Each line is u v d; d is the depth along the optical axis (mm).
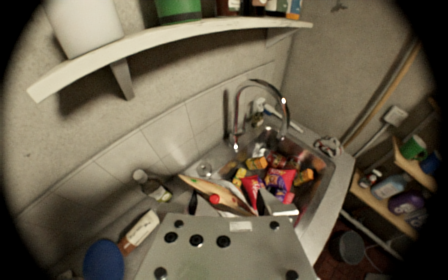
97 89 214
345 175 489
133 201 449
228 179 701
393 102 393
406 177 368
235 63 454
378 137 520
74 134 215
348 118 625
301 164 648
